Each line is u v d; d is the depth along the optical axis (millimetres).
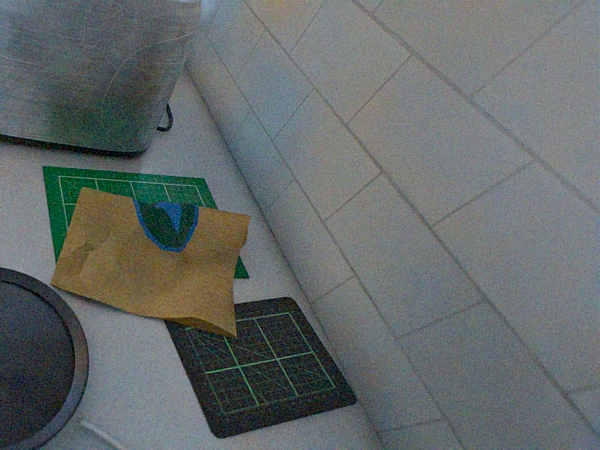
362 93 383
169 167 535
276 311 423
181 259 420
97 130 475
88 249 388
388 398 355
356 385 385
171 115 600
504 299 278
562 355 250
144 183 501
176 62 417
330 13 420
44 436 286
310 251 441
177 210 414
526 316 266
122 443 314
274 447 338
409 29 342
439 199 318
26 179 465
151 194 491
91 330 367
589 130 240
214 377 362
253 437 340
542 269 259
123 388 341
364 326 378
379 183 366
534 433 262
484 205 289
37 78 417
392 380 352
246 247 475
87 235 390
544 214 259
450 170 311
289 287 451
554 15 255
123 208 389
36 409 300
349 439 357
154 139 566
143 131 485
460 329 303
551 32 257
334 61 414
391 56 357
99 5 362
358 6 389
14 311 344
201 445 326
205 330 389
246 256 466
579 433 242
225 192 529
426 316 326
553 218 255
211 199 510
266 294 438
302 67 456
